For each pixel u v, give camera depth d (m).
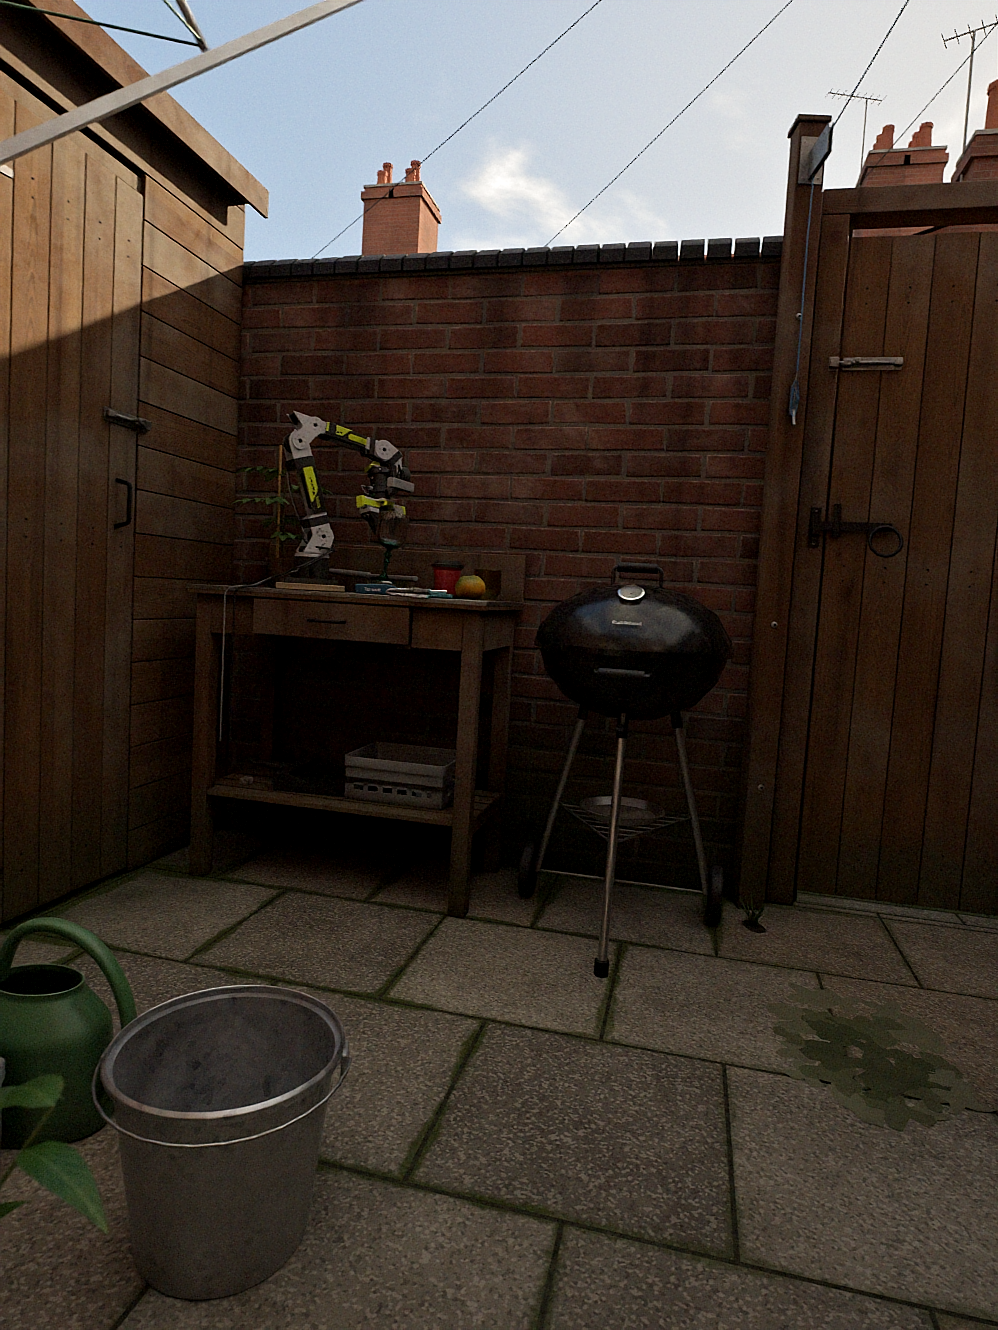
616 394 2.282
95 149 1.901
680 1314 0.922
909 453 2.107
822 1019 1.615
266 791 2.203
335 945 1.829
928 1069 1.455
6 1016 1.130
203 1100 1.096
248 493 2.581
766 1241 1.037
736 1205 1.099
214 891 2.105
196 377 2.324
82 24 1.717
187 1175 0.869
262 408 2.550
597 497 2.310
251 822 2.638
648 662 1.744
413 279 2.406
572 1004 1.624
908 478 2.110
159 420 2.182
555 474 2.337
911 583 2.123
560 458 2.331
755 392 2.191
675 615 1.773
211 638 2.158
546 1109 1.284
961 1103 1.357
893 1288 0.974
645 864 2.336
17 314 1.708
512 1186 1.111
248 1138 0.855
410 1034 1.480
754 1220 1.073
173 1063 1.069
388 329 2.434
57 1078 0.469
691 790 2.043
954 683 2.111
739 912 2.169
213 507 2.452
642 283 2.246
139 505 2.127
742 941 1.980
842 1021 1.613
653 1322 0.910
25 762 1.819
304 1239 0.999
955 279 2.057
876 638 2.151
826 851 2.212
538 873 2.387
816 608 2.184
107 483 2.008
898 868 2.170
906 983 1.799
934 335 2.077
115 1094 0.877
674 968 1.811
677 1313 0.923
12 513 1.735
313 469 2.143
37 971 1.232
